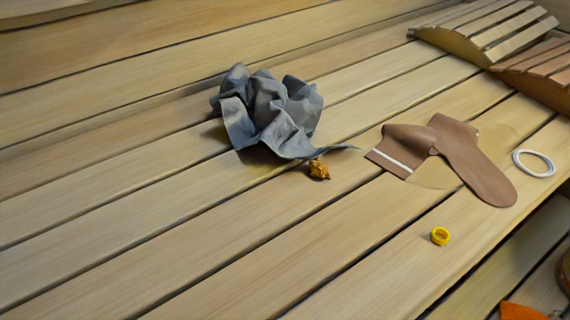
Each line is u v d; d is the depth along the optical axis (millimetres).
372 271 504
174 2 670
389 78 869
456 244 538
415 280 496
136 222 551
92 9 594
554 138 722
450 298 952
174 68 749
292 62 902
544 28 993
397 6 1057
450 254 526
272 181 618
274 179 621
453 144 691
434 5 1167
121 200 580
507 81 858
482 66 909
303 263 509
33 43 570
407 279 497
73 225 543
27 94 608
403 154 669
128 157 649
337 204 586
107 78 678
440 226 561
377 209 581
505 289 972
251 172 631
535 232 1108
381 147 681
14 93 597
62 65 616
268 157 659
